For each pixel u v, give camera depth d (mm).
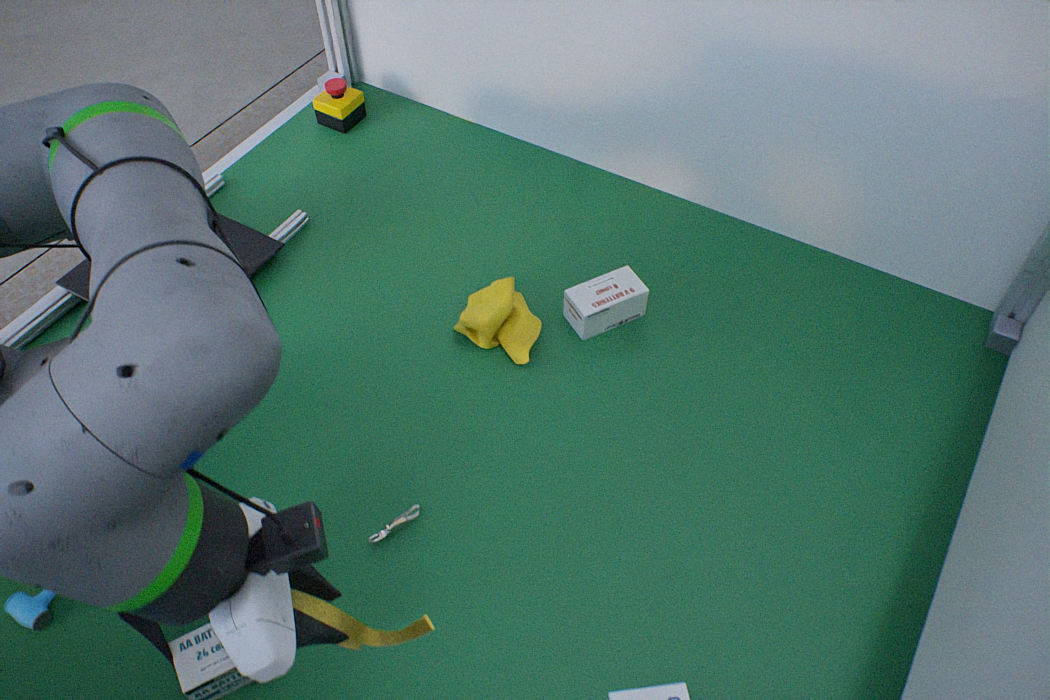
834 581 1070
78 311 1365
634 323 1339
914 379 1266
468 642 1026
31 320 1327
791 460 1181
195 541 593
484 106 1623
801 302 1364
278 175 1571
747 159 1397
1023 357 1182
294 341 1322
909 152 1245
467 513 1134
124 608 586
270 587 685
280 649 664
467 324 1275
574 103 1506
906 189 1286
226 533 623
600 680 996
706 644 1022
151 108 811
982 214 1250
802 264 1417
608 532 1115
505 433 1213
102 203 660
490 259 1430
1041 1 1031
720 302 1365
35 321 1325
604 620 1041
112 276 550
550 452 1192
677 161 1473
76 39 3192
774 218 1447
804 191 1381
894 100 1205
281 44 3159
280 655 663
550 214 1499
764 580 1072
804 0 1177
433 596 1062
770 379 1268
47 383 510
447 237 1465
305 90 2975
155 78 3029
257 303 544
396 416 1233
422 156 1602
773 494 1148
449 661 1012
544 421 1225
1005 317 1292
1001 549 844
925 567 1081
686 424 1220
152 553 565
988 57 1104
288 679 1000
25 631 1039
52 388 506
